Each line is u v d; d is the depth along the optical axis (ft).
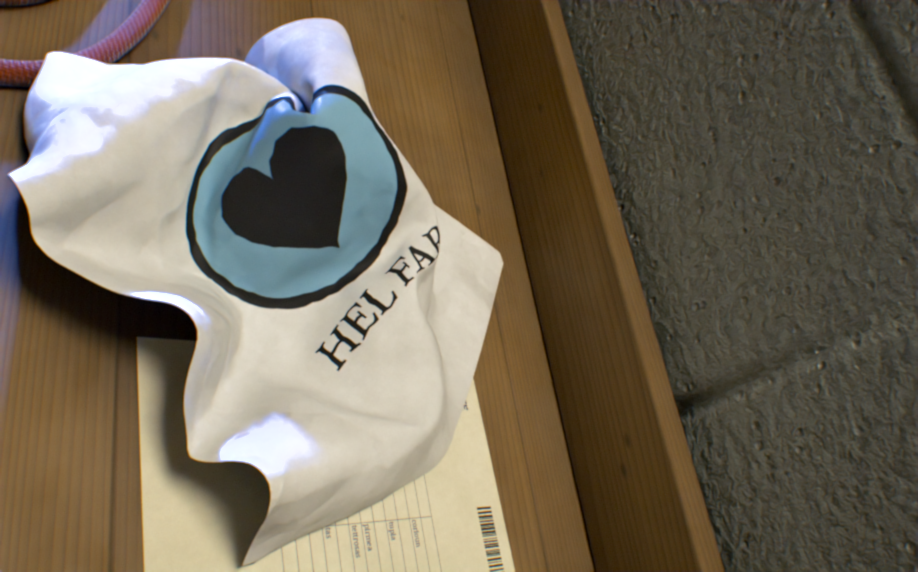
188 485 1.019
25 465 0.913
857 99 1.239
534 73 1.753
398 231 1.260
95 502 0.942
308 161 1.093
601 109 1.679
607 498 1.399
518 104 1.779
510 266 1.638
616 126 1.636
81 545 0.912
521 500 1.366
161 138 1.033
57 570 0.886
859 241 1.199
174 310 1.119
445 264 1.506
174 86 1.063
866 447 1.145
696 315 1.406
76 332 1.019
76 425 0.968
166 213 1.094
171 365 1.078
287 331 1.201
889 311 1.155
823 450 1.193
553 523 1.389
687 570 1.251
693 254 1.433
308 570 1.068
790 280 1.277
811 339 1.237
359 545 1.133
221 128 1.174
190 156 1.101
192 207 1.160
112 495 0.957
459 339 1.441
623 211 1.582
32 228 0.905
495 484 1.344
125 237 1.040
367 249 1.244
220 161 1.174
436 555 1.206
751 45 1.410
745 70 1.411
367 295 1.208
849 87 1.253
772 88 1.362
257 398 1.079
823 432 1.198
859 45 1.256
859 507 1.139
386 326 1.189
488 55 1.899
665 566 1.284
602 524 1.398
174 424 1.044
